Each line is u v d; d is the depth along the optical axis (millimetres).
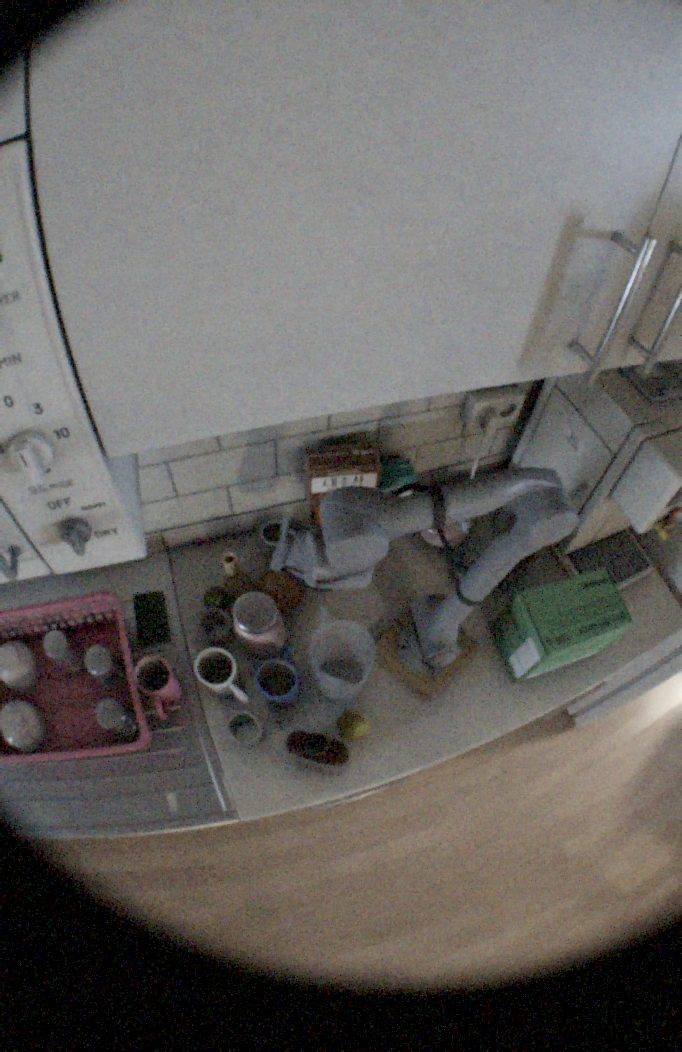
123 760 635
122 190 223
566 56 249
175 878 973
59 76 151
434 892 1090
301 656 851
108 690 718
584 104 285
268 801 648
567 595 836
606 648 933
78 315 265
